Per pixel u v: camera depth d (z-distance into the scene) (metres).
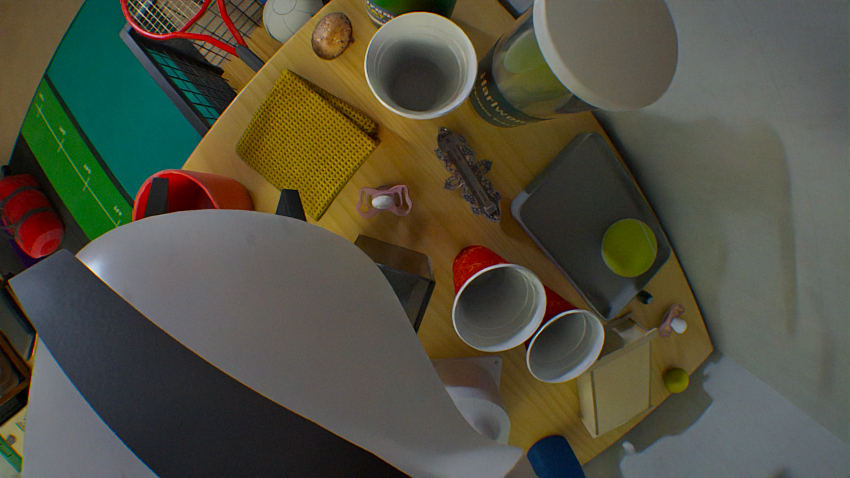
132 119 1.086
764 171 0.168
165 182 0.062
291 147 0.310
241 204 0.294
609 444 0.458
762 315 0.264
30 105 0.997
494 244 0.358
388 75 0.282
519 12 0.307
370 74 0.216
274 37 0.882
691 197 0.285
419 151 0.332
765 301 0.247
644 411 0.366
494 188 0.344
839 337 0.151
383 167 0.334
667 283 0.385
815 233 0.144
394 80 0.309
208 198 0.323
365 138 0.311
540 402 0.418
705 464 0.321
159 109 1.089
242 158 0.311
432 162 0.335
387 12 0.236
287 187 0.317
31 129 1.026
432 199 0.344
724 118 0.177
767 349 0.283
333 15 0.265
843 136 0.091
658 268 0.346
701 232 0.306
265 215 0.053
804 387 0.228
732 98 0.158
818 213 0.134
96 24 0.949
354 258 0.060
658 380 0.429
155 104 1.082
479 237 0.356
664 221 0.375
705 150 0.220
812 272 0.162
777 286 0.216
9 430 1.047
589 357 0.282
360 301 0.051
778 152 0.146
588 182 0.335
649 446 0.421
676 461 0.363
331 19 0.264
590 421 0.381
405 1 0.212
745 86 0.141
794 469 0.207
